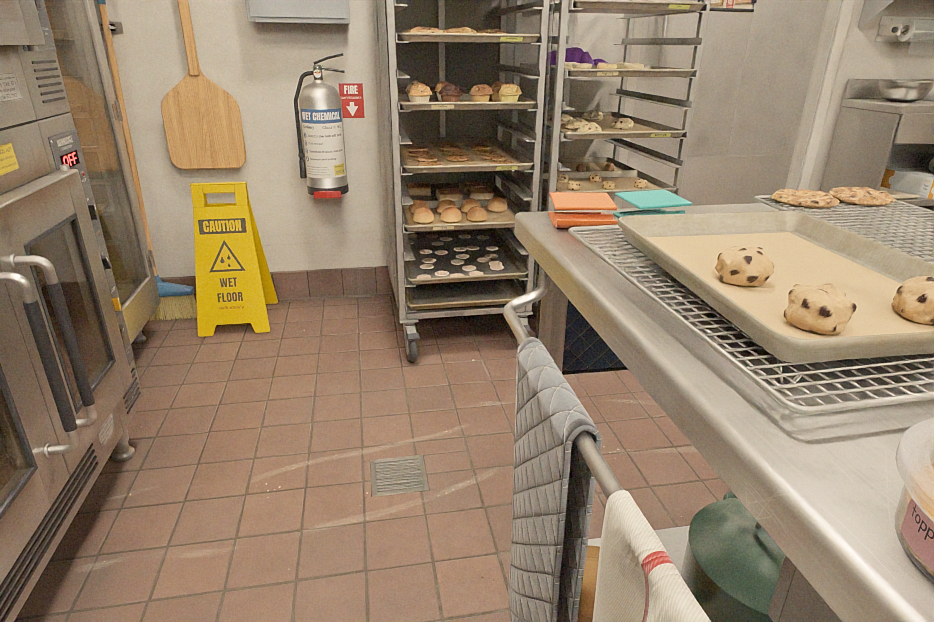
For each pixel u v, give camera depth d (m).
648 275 0.599
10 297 1.066
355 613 1.289
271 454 1.782
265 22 2.355
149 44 2.315
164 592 1.333
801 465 0.359
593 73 1.984
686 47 2.758
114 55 2.267
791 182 3.123
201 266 2.427
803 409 0.379
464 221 2.210
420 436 1.870
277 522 1.529
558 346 0.920
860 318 0.495
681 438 1.875
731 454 0.386
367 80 2.509
